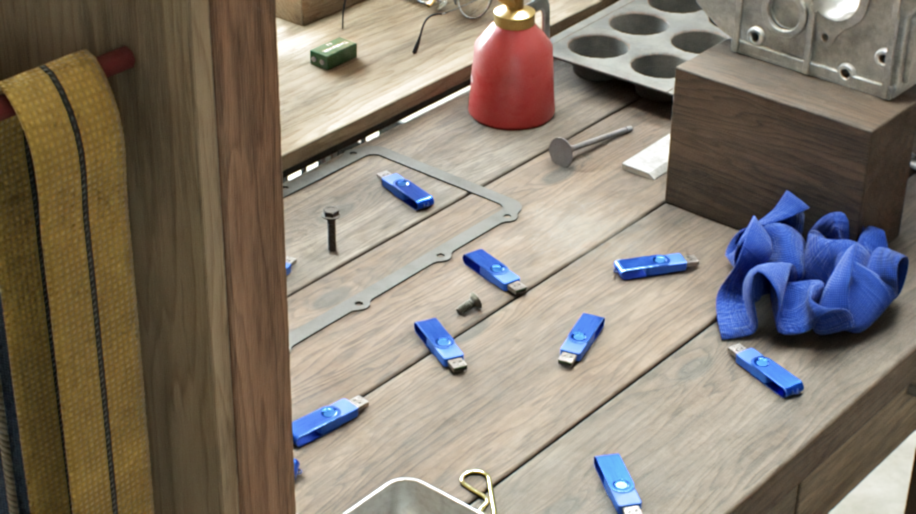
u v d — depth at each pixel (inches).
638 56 75.21
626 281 61.74
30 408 31.29
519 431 54.08
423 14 79.89
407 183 66.89
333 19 79.25
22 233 29.76
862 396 56.09
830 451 55.49
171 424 32.92
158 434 33.35
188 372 31.90
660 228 65.00
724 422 54.63
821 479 62.21
